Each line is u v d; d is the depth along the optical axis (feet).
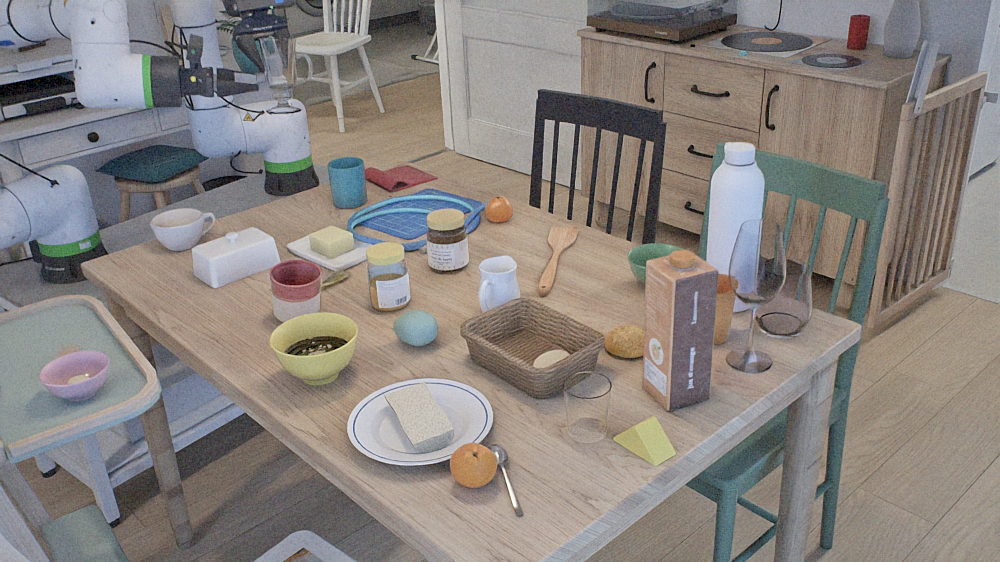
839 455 6.371
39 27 5.943
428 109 17.664
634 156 11.198
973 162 12.923
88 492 7.800
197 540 7.215
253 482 7.825
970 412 8.276
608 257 5.818
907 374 8.863
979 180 13.225
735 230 4.870
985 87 9.526
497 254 5.928
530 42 13.151
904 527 7.009
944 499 7.269
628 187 11.445
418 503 3.801
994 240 11.434
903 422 8.186
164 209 8.257
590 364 4.548
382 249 5.236
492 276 5.012
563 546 3.552
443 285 5.567
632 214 7.580
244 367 4.819
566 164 13.484
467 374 4.666
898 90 8.811
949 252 10.038
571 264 5.751
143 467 7.461
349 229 6.171
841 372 6.051
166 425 6.644
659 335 4.214
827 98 9.063
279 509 7.501
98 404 4.517
